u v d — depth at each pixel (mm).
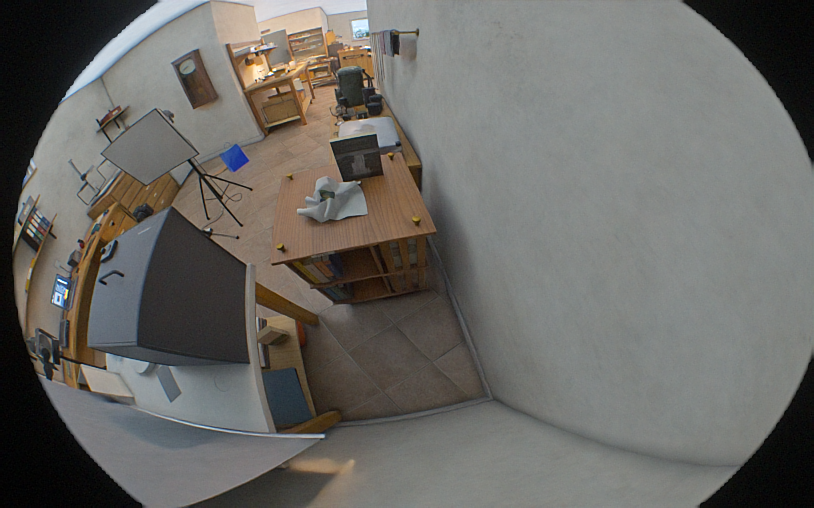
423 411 1000
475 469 318
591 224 274
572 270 339
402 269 942
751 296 68
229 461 174
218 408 423
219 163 2254
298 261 726
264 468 179
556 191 323
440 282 1392
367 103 1522
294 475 317
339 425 887
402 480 312
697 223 124
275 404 847
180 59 748
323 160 2060
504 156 428
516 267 527
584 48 132
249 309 601
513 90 302
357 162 750
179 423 313
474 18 243
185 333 330
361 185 810
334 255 857
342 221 723
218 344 422
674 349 157
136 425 156
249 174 2033
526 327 539
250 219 1685
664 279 175
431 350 1186
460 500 202
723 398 66
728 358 81
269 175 1988
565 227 330
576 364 354
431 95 664
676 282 160
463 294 1075
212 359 376
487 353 917
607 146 199
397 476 335
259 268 1444
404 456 461
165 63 687
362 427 851
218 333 439
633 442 175
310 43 3310
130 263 276
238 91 1652
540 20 143
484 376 1028
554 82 215
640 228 197
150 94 938
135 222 1305
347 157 719
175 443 167
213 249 513
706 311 121
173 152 800
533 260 449
